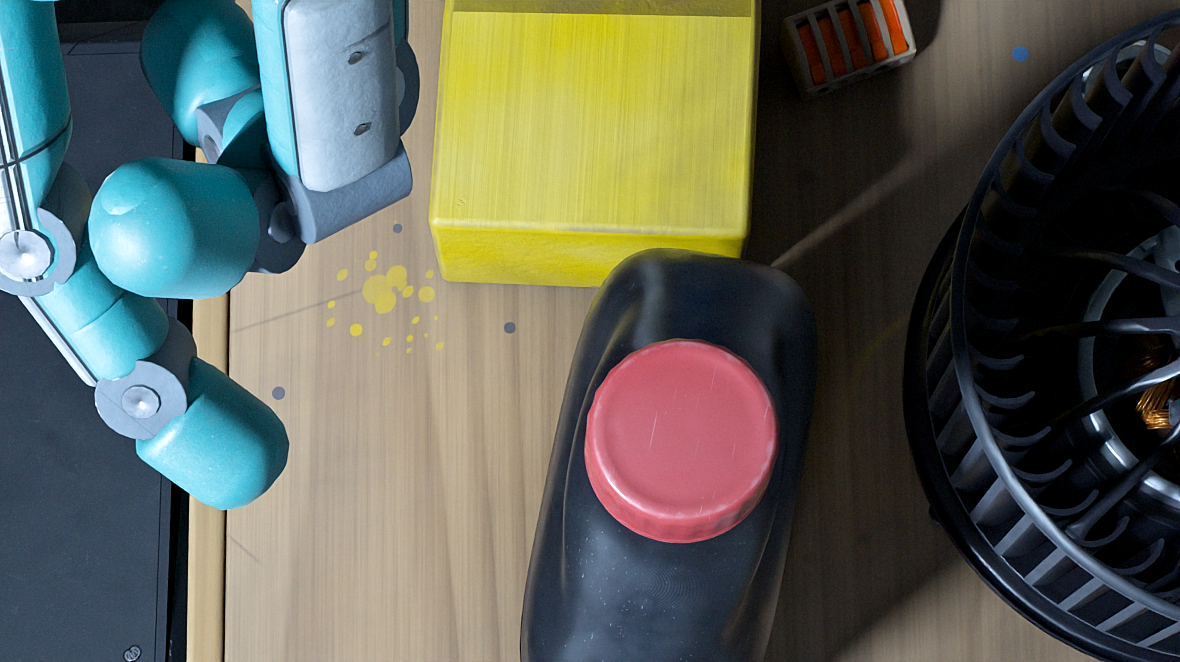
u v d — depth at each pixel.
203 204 0.350
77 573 1.394
